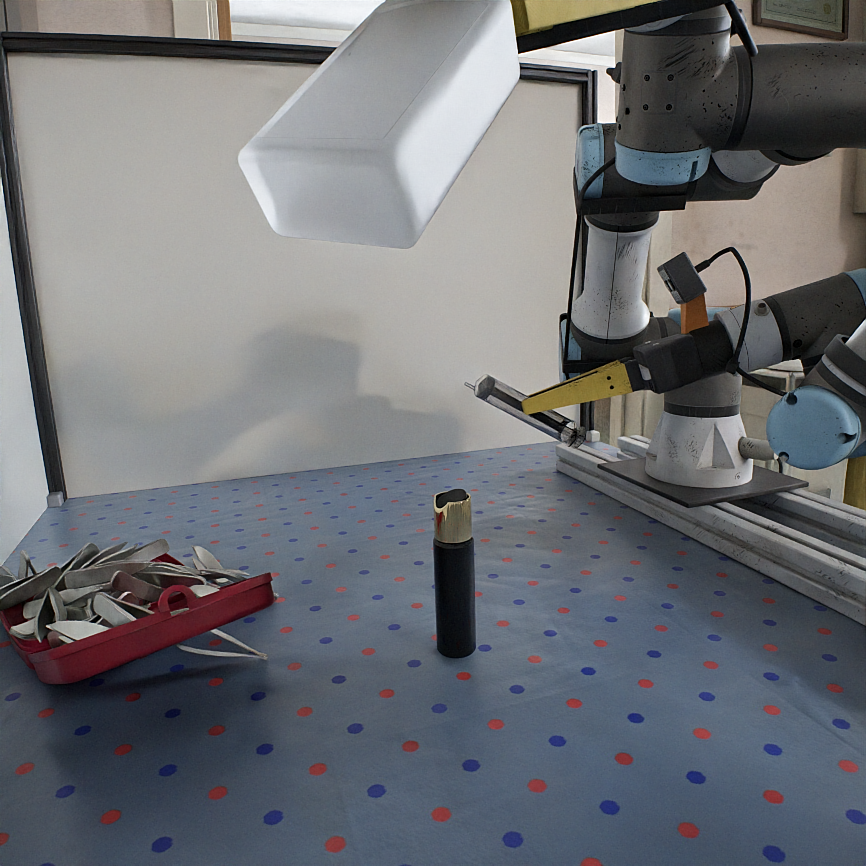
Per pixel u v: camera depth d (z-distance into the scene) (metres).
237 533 0.778
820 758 0.371
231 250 0.945
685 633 0.519
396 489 0.931
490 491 0.907
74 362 0.905
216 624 0.432
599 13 0.179
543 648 0.507
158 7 1.274
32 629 0.492
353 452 1.065
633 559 0.665
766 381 1.863
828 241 1.960
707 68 0.364
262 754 0.396
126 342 0.922
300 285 0.987
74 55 0.831
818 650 0.483
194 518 0.835
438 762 0.386
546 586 0.613
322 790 0.366
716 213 1.804
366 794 0.362
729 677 0.456
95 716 0.435
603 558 0.670
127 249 0.899
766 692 0.437
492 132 1.036
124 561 0.578
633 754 0.385
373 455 1.078
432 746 0.400
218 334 0.962
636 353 0.630
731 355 0.572
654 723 0.412
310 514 0.837
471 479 0.967
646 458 0.809
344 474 1.017
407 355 1.063
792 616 0.535
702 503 0.697
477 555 0.691
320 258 0.988
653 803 0.346
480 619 0.556
